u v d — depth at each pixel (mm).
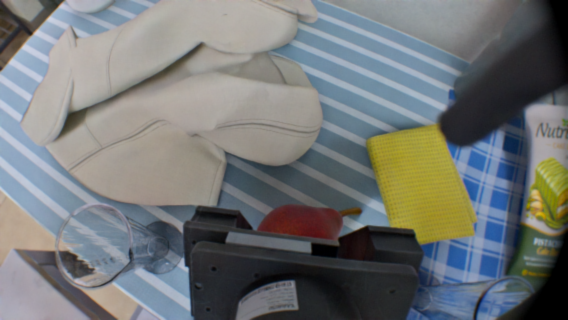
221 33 276
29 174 321
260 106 248
